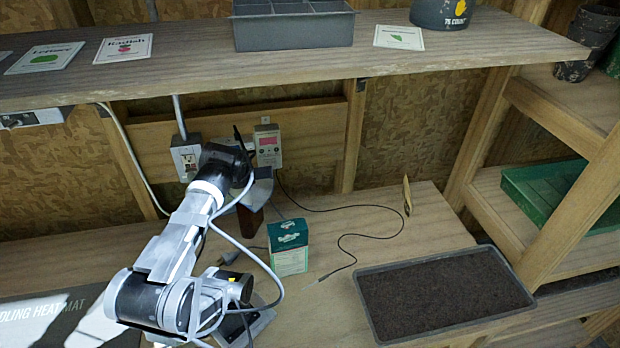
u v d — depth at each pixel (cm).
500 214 97.4
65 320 74.1
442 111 105.5
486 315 72.2
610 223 94.2
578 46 55.3
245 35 49.7
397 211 101.0
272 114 85.9
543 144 126.9
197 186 48.4
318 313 76.5
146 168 88.4
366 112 99.6
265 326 73.6
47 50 51.9
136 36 56.5
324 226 96.4
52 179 91.8
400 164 117.2
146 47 52.5
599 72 85.7
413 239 92.9
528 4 73.2
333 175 113.8
